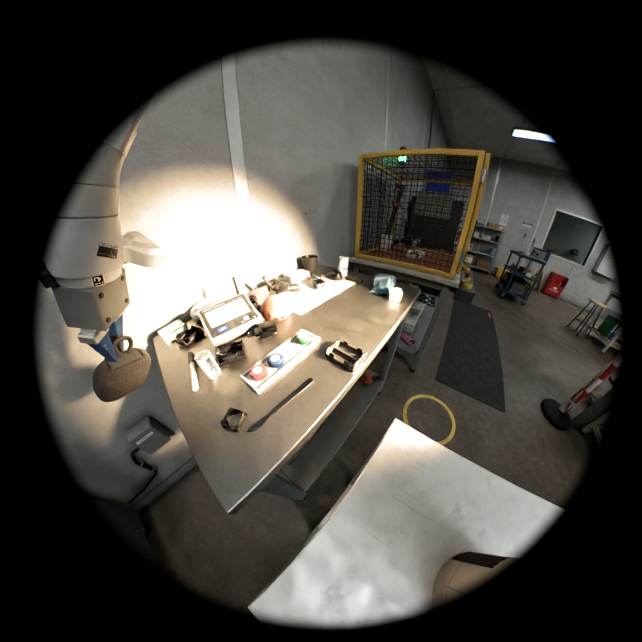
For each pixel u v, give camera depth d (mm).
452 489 168
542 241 2669
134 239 131
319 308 566
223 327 418
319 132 604
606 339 1221
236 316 449
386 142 1002
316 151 649
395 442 231
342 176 849
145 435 455
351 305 580
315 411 281
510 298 2590
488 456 747
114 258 105
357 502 171
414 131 1259
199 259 507
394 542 131
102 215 78
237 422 260
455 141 2358
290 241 785
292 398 300
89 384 317
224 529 536
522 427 831
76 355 276
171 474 640
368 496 176
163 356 383
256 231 631
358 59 471
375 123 826
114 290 125
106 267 100
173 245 423
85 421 310
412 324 1395
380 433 953
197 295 549
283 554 484
